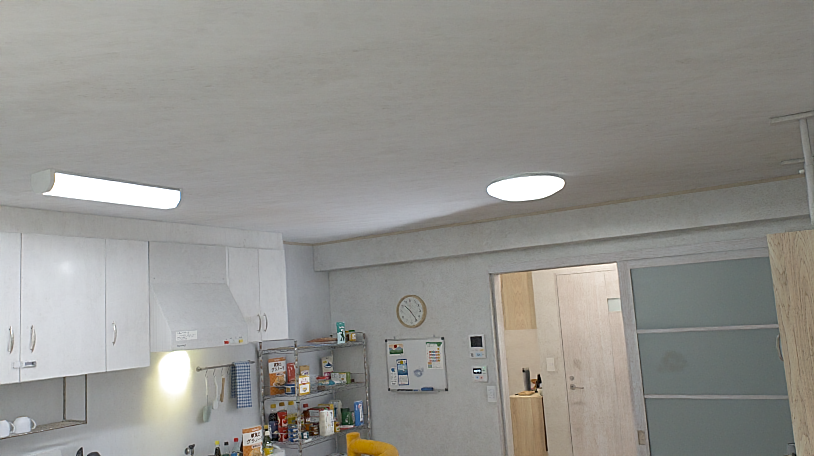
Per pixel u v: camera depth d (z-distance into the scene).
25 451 3.506
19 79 1.673
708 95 2.198
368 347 5.599
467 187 3.570
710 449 4.144
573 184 3.694
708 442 4.153
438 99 2.052
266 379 5.074
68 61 1.583
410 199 3.827
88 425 3.820
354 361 5.665
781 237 2.437
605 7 1.485
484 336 5.028
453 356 5.169
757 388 4.033
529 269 4.838
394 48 1.635
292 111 2.074
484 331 5.046
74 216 3.534
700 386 4.201
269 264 4.730
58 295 3.386
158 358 4.276
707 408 4.170
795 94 2.253
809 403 2.352
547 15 1.506
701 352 4.213
